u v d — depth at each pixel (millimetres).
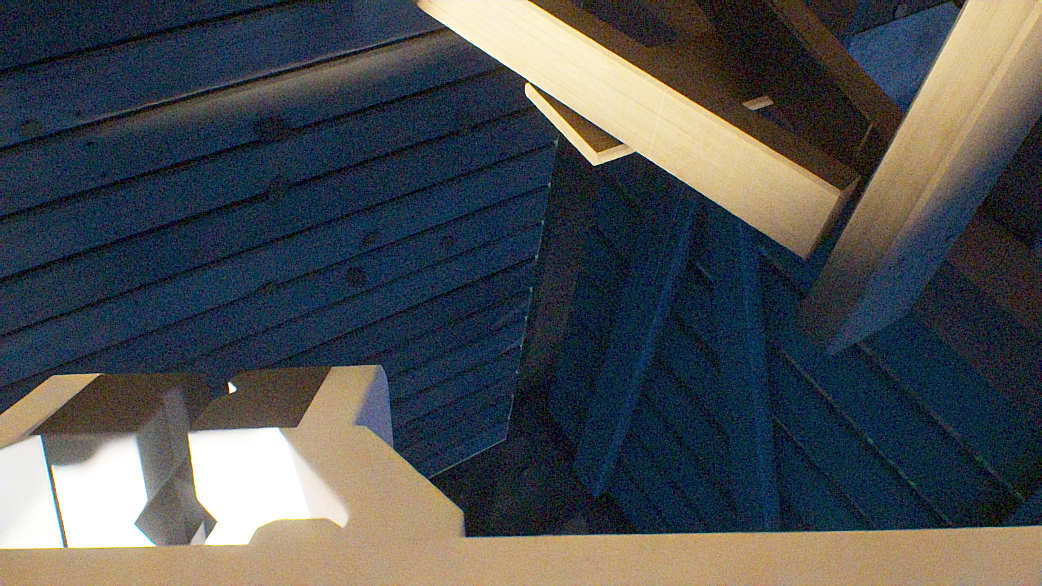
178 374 93
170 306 1331
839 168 611
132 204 1172
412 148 1388
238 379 91
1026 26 466
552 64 712
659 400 1677
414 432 1986
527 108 1478
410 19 1213
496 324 1872
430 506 63
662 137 672
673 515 1786
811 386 1328
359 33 1183
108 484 82
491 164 1524
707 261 1409
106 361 1336
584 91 703
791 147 619
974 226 1027
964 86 505
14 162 1044
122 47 1024
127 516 83
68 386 91
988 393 1056
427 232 1543
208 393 98
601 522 1995
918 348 1120
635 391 1696
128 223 1189
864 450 1267
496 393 2080
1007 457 1064
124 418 83
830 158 617
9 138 1020
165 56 1057
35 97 1005
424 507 63
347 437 76
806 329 670
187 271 1313
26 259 1142
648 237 1456
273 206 1307
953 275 995
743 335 1343
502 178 1550
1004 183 1018
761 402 1384
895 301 659
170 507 88
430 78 1304
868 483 1282
